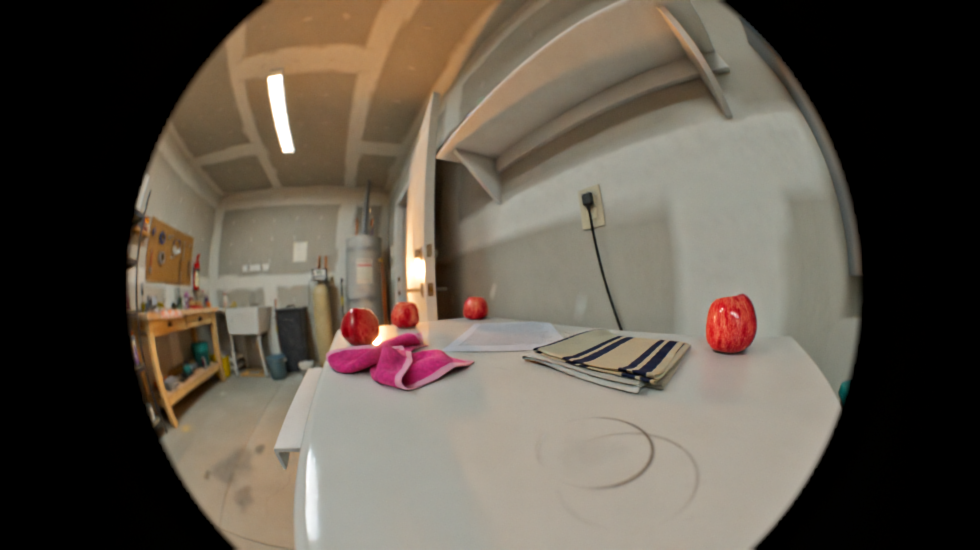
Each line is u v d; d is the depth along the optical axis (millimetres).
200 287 1178
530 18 563
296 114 1075
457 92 1197
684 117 286
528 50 630
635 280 462
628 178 446
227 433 541
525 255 768
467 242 1095
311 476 68
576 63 340
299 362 2120
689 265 352
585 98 468
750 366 128
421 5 507
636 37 202
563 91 452
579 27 224
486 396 199
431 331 563
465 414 166
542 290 711
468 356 336
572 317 618
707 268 319
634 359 218
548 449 115
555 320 670
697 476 54
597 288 549
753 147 169
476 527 59
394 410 166
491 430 142
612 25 192
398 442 122
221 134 606
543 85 436
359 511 57
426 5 516
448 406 180
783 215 151
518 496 78
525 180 743
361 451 105
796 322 137
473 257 1054
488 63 882
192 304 861
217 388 959
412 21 627
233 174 1269
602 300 538
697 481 50
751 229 225
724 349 179
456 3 539
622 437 111
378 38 691
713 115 223
